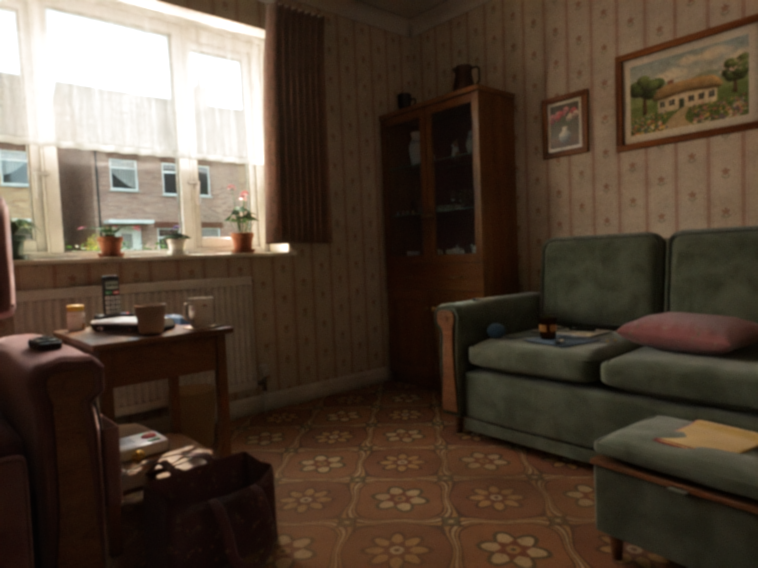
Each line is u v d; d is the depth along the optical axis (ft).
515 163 10.442
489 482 6.489
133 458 5.919
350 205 11.219
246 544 5.083
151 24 9.226
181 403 7.896
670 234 8.449
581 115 9.324
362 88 11.398
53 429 3.949
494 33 10.612
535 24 9.943
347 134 11.150
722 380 5.445
